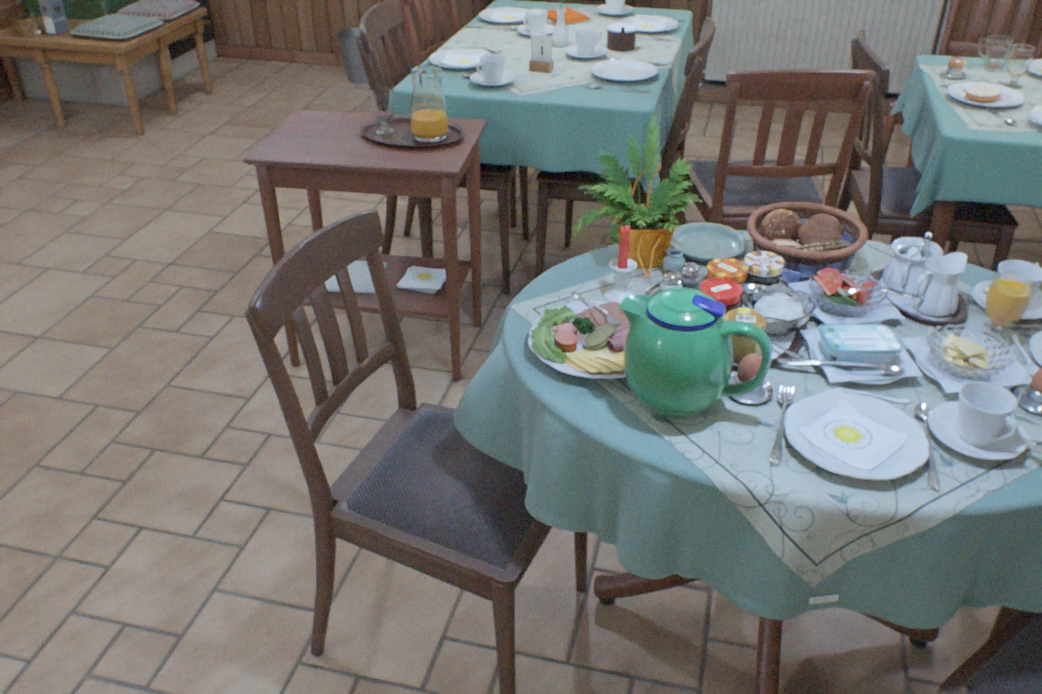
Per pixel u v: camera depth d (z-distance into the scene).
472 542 1.661
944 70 2.993
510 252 3.590
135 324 3.162
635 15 3.588
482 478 1.791
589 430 1.476
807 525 1.343
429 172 2.477
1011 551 1.373
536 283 1.865
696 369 1.404
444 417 1.962
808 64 4.798
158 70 5.210
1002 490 1.354
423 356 2.994
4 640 2.063
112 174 4.237
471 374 2.910
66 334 3.111
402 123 2.757
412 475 1.801
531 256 3.562
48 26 4.499
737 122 4.770
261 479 2.504
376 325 3.152
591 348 1.633
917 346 1.625
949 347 1.576
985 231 2.771
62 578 2.214
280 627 2.090
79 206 3.951
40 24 4.685
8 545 2.307
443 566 1.667
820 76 2.512
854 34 4.671
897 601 1.383
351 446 2.620
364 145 2.623
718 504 1.387
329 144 2.630
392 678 1.977
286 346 3.046
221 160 4.371
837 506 1.330
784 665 2.001
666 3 4.940
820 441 1.434
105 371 2.931
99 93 4.996
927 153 2.707
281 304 1.591
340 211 3.901
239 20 5.599
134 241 3.678
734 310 1.621
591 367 1.572
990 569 1.384
